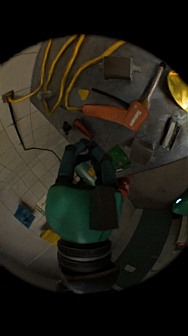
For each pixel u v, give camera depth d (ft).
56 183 0.235
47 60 0.250
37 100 0.825
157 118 0.297
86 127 0.679
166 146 0.329
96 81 0.356
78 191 0.221
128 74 0.175
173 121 0.214
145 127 0.398
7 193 2.332
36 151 2.979
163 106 0.216
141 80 0.192
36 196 2.992
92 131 0.723
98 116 0.506
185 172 1.474
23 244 1.757
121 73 0.190
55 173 3.695
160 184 2.873
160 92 0.168
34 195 2.962
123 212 4.982
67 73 0.359
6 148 1.305
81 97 0.516
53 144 3.991
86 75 0.342
